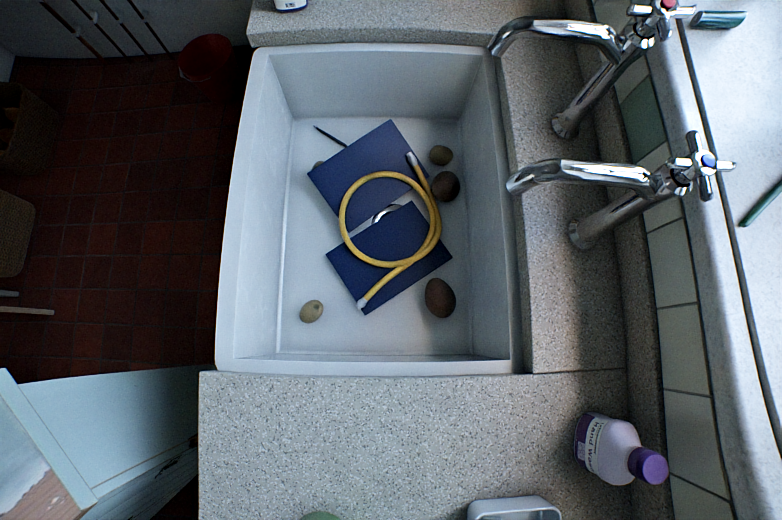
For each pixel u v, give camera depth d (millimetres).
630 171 300
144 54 1613
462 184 779
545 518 407
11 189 1459
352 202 739
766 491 267
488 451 439
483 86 613
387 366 498
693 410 347
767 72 349
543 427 445
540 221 501
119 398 630
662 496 373
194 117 1535
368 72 661
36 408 468
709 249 313
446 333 717
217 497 421
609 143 496
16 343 1318
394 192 753
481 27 573
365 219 748
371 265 727
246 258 554
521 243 511
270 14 575
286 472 431
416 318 722
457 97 732
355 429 444
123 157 1494
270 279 675
